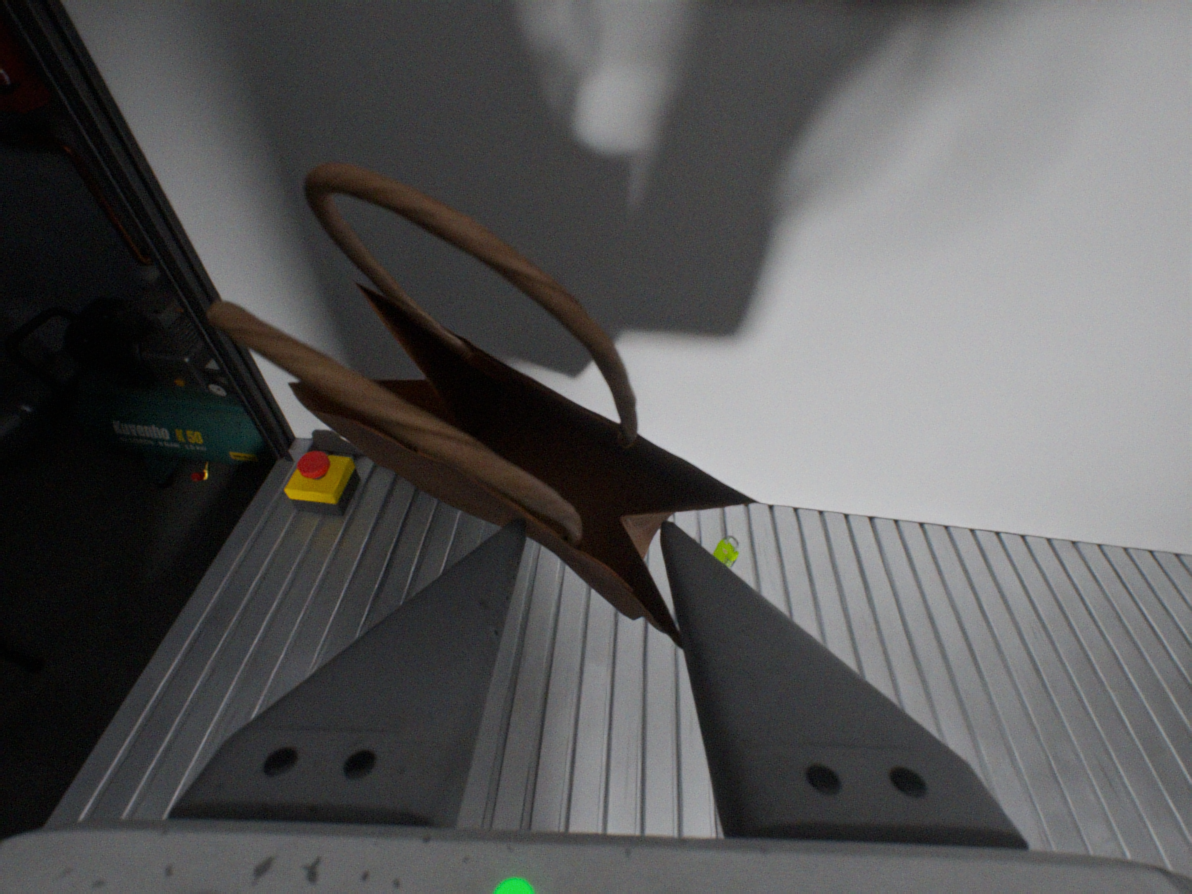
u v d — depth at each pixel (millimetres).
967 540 777
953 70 379
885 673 639
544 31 387
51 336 1670
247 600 655
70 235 1377
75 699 1219
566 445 364
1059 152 411
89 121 442
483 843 62
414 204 58
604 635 649
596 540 352
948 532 792
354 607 653
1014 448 657
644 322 572
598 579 223
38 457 1664
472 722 94
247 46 415
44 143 1146
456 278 555
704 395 644
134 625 1338
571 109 424
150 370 1319
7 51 967
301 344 55
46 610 1349
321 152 471
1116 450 641
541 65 404
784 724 86
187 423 1373
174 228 533
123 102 456
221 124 462
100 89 441
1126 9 346
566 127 434
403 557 702
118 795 513
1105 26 353
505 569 136
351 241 89
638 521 232
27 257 1445
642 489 357
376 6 387
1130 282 483
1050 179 426
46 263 1454
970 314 524
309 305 603
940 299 515
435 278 558
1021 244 467
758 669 99
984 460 679
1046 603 716
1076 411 603
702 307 551
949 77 383
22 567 1421
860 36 371
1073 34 358
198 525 1539
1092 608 715
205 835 62
